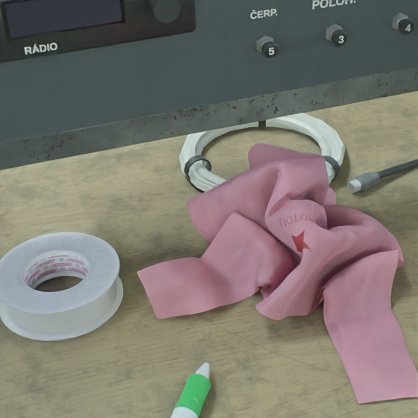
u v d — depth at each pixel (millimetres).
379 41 654
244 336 592
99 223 715
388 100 883
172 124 643
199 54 611
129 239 694
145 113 625
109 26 571
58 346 591
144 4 570
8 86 579
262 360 571
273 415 530
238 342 587
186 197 744
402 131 827
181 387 553
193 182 752
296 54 637
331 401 538
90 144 630
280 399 541
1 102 585
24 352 587
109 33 574
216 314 612
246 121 663
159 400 545
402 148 799
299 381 554
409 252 664
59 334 598
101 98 607
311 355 573
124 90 609
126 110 619
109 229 707
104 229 708
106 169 789
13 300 593
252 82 639
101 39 575
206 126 654
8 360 581
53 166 798
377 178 741
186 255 673
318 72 653
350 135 824
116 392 552
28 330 601
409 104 874
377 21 643
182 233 698
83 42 572
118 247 686
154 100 621
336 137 788
